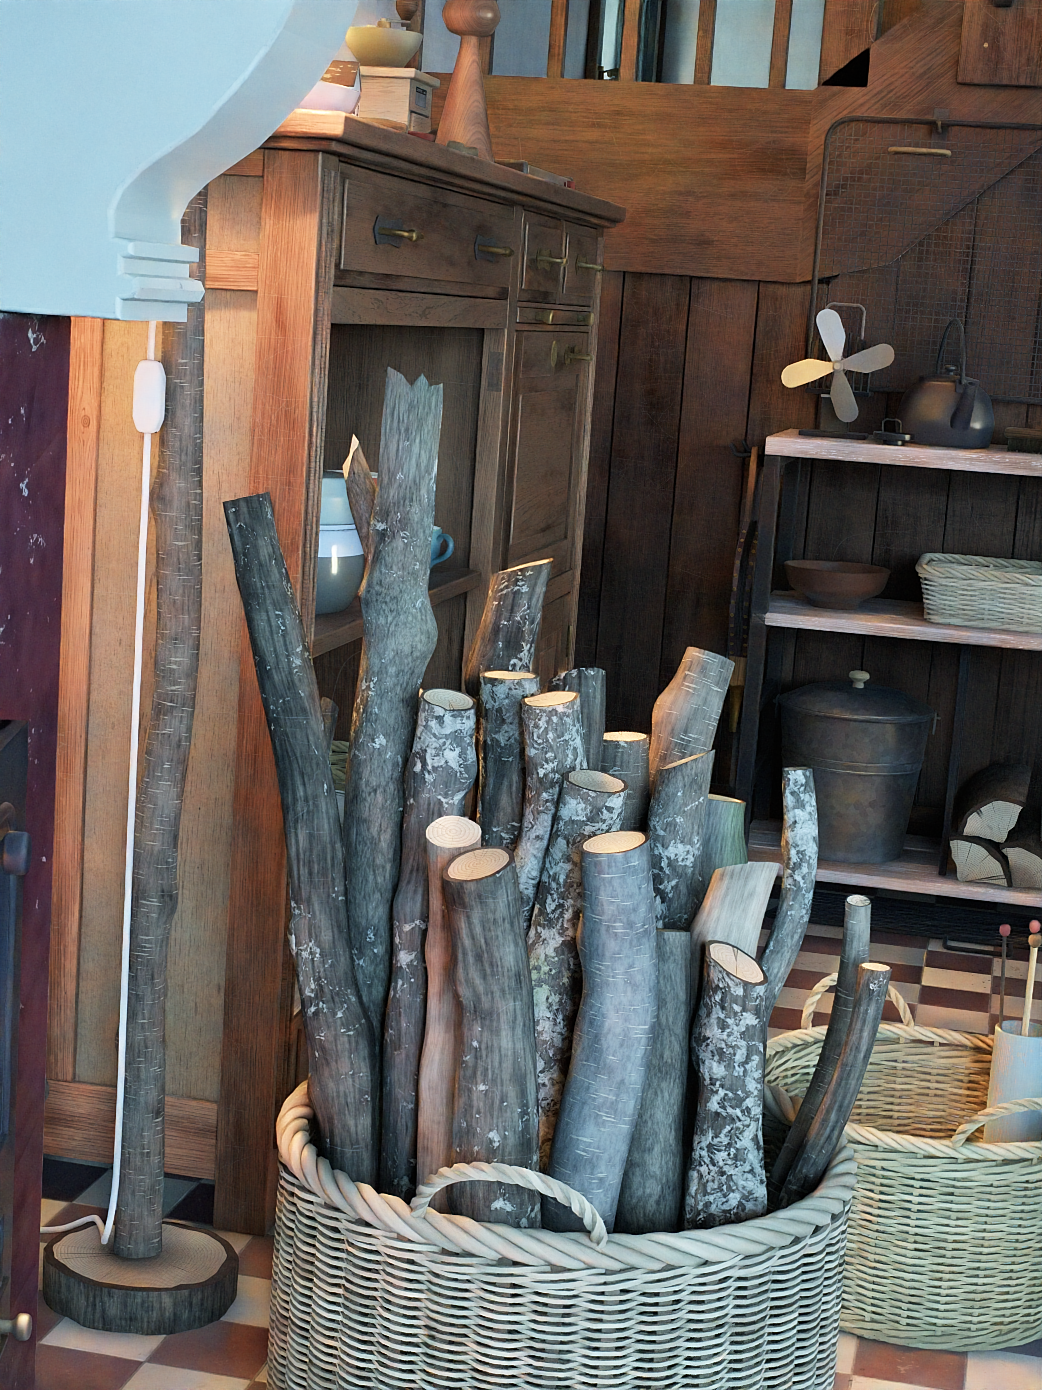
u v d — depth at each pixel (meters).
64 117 1.532
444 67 4.326
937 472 3.784
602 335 3.874
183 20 1.503
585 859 1.471
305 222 2.099
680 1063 1.524
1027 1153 2.070
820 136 3.732
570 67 5.430
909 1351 2.111
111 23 1.515
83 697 2.224
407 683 1.608
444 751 1.567
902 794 3.619
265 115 1.588
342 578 2.421
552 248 3.086
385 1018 1.573
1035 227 3.691
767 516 3.500
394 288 2.368
